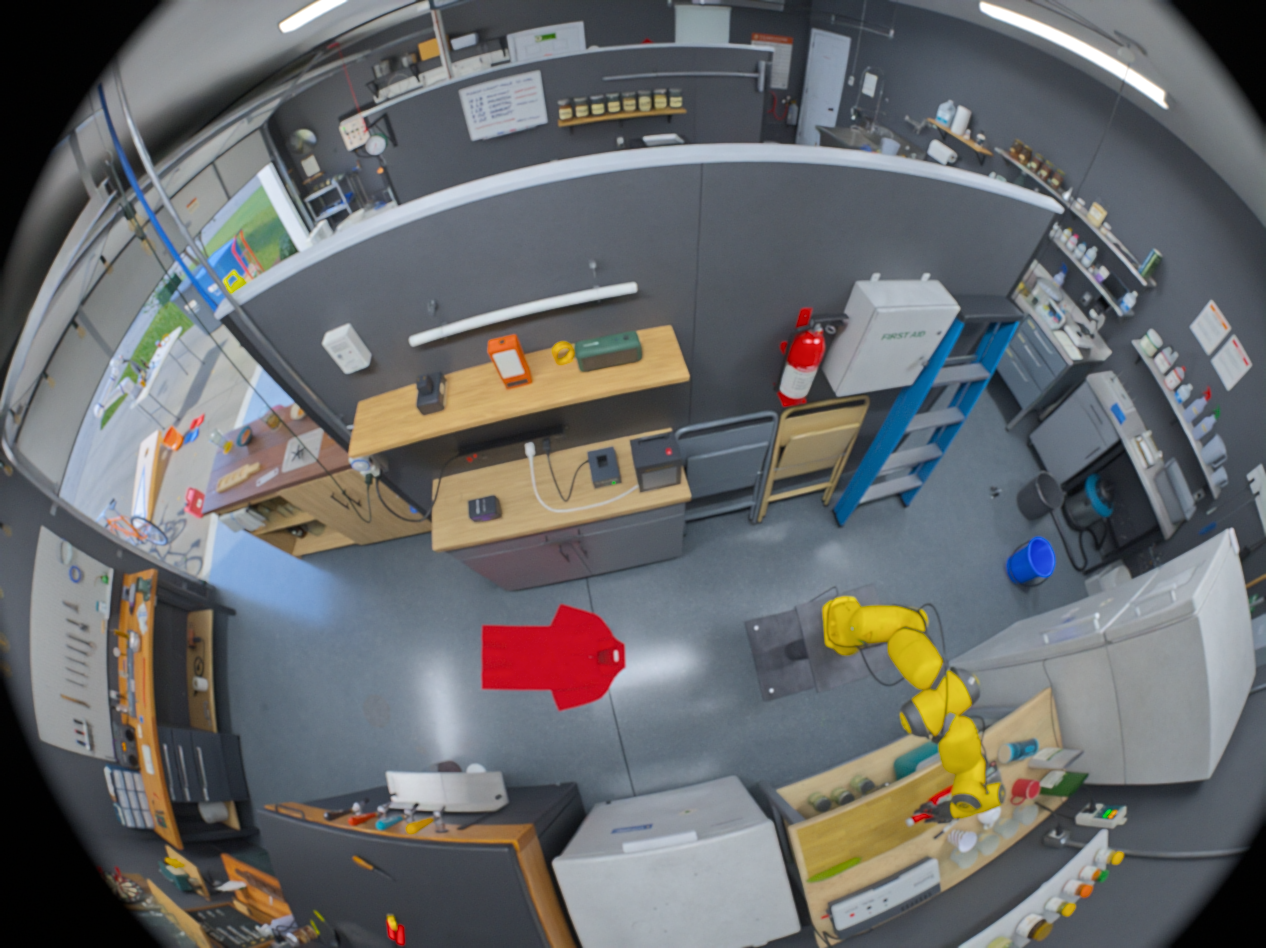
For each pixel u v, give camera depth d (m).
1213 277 0.750
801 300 1.179
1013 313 1.191
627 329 1.149
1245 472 0.787
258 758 1.561
